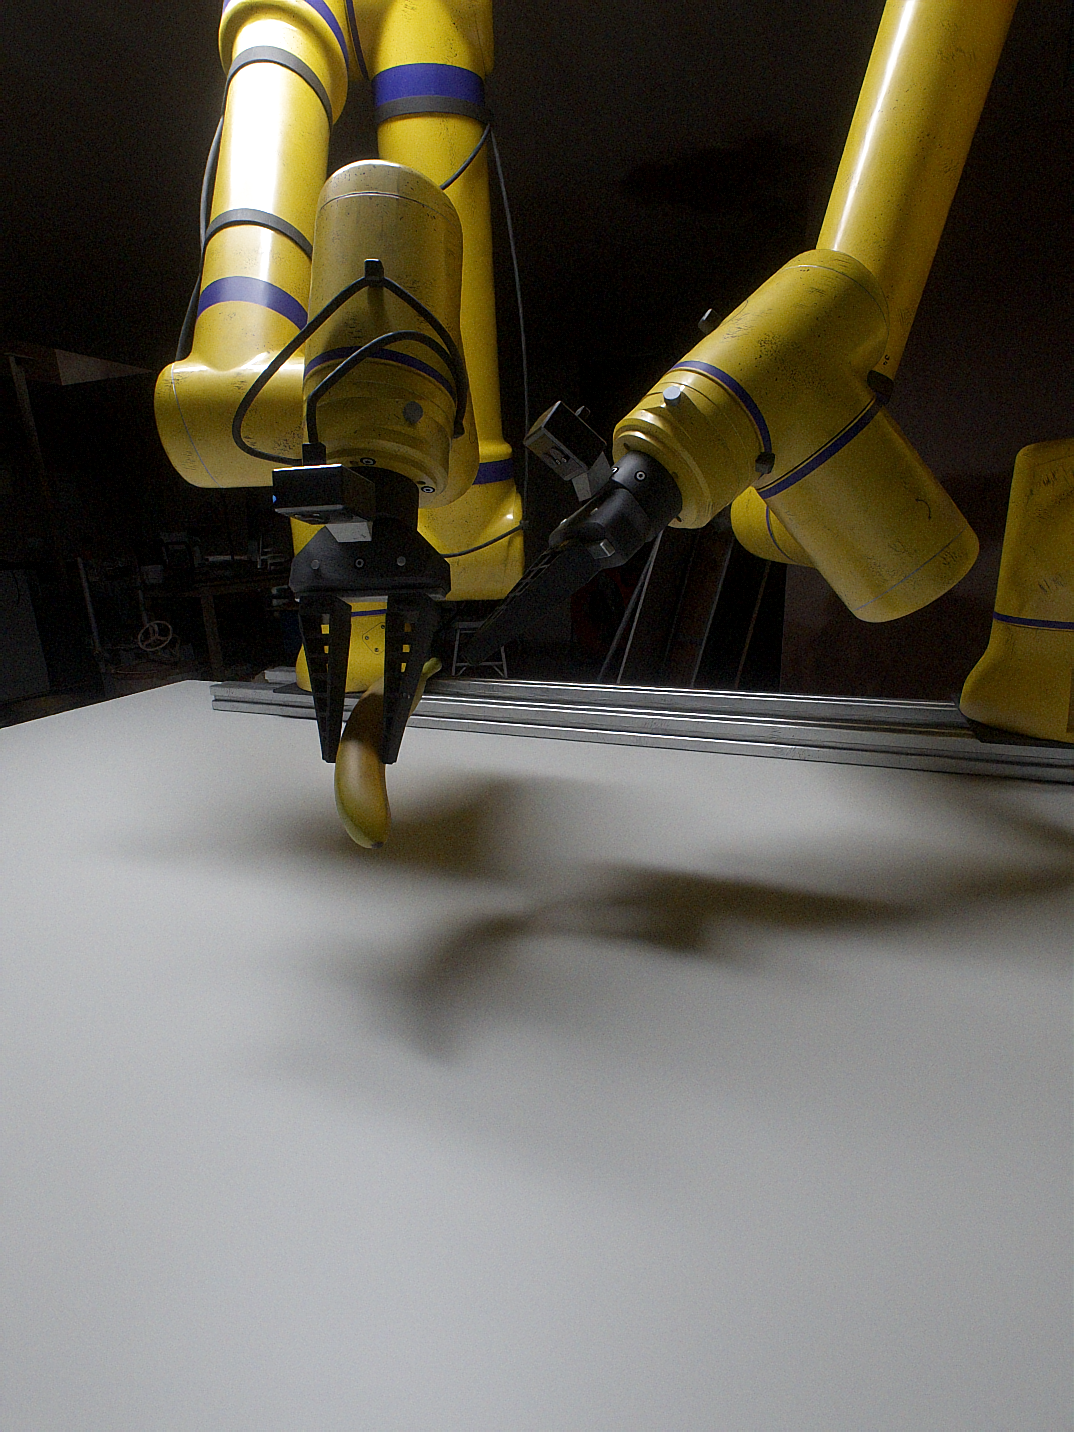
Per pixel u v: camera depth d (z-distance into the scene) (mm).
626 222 3132
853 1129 311
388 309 414
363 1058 364
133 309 4045
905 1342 230
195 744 930
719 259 3625
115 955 463
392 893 528
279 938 475
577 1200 283
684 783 724
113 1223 281
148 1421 217
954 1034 364
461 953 450
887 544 482
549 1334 237
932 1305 241
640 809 664
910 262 561
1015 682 696
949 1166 291
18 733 1019
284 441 544
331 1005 406
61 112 2170
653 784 725
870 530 480
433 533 951
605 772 765
